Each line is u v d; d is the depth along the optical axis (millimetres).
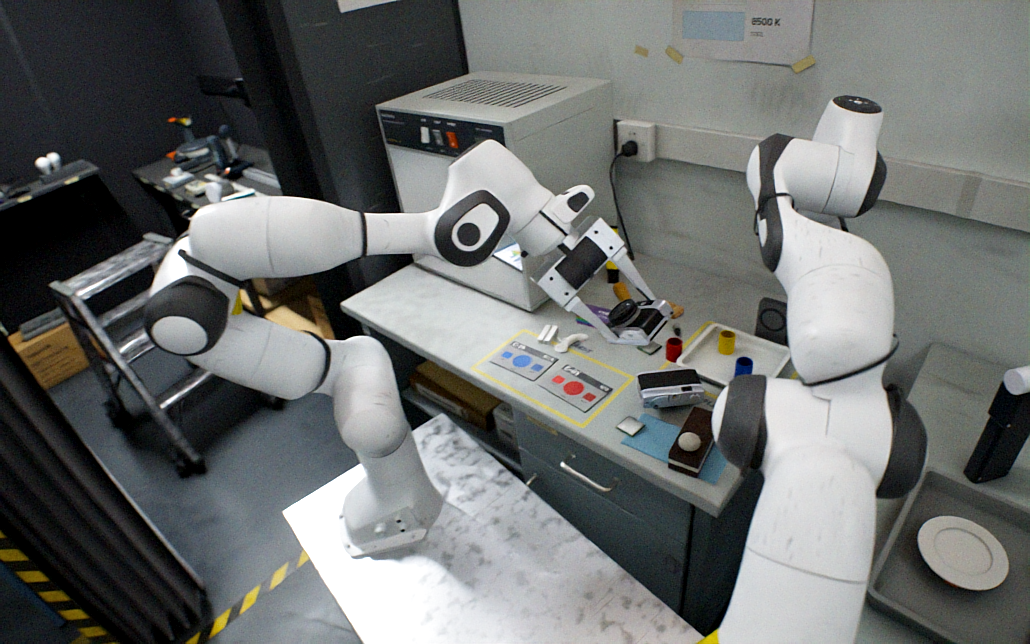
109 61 2726
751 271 1384
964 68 891
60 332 2739
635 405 1095
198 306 716
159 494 2107
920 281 1119
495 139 1160
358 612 1017
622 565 1238
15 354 1139
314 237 740
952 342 1131
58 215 2782
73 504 1280
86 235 2913
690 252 1479
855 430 550
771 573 486
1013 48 829
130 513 1496
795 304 606
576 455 1134
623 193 1530
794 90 1103
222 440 2320
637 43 1280
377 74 1462
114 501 1433
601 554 1063
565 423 1077
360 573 1083
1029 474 853
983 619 685
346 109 1432
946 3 861
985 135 918
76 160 2765
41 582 1208
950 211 996
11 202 2418
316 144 1396
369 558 1109
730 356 1172
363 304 1512
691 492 919
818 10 999
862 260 593
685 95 1268
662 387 1050
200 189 2416
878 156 759
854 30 977
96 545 1415
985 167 942
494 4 1492
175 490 2117
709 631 1494
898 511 838
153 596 1639
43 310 2863
